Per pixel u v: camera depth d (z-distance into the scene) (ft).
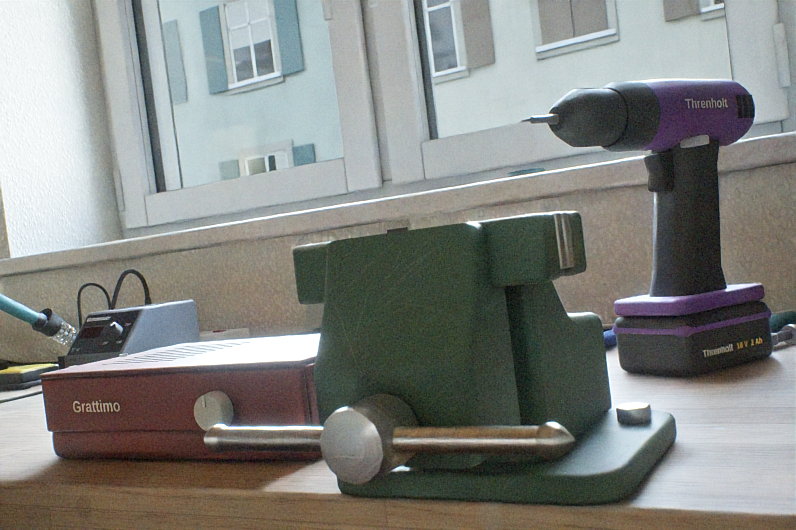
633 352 2.157
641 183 3.088
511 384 1.172
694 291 2.106
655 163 2.138
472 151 4.327
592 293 3.293
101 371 1.877
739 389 1.834
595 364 1.480
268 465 1.657
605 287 3.266
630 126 2.025
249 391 1.673
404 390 1.111
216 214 5.204
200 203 5.255
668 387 1.948
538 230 1.107
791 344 2.346
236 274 4.166
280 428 1.133
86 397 1.906
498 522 1.252
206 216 5.247
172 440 1.786
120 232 5.713
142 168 5.501
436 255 1.140
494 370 1.127
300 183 4.871
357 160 4.670
